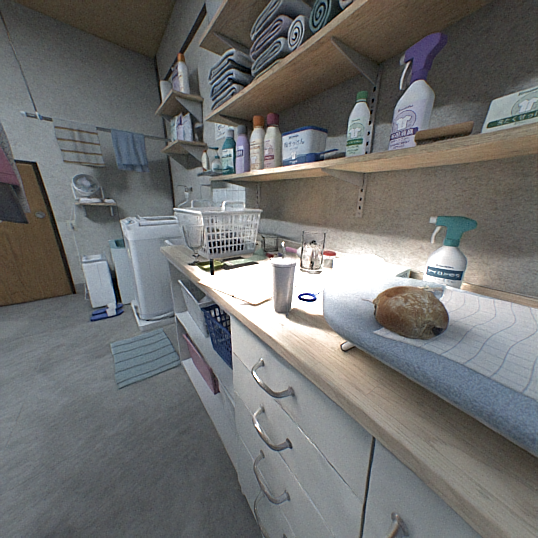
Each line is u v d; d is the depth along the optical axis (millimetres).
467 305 446
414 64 560
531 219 563
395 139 603
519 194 570
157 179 2960
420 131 504
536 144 441
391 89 750
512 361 298
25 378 1516
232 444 1052
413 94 556
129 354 1703
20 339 1911
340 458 394
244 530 839
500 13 565
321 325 532
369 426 317
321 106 970
